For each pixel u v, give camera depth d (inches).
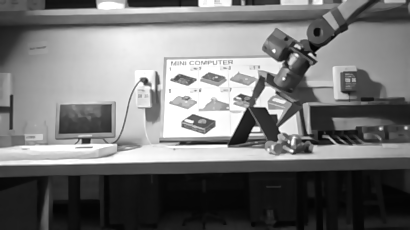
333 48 55.32
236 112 50.34
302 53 40.13
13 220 46.09
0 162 30.75
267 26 55.61
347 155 30.72
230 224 134.05
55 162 29.79
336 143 41.88
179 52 55.56
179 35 55.69
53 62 55.71
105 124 48.01
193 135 48.90
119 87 55.40
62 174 29.42
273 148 32.11
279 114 50.08
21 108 55.41
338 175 142.30
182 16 52.74
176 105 51.00
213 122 49.71
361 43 55.31
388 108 50.89
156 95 54.50
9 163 29.73
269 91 51.74
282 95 40.90
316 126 50.88
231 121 49.73
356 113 50.91
